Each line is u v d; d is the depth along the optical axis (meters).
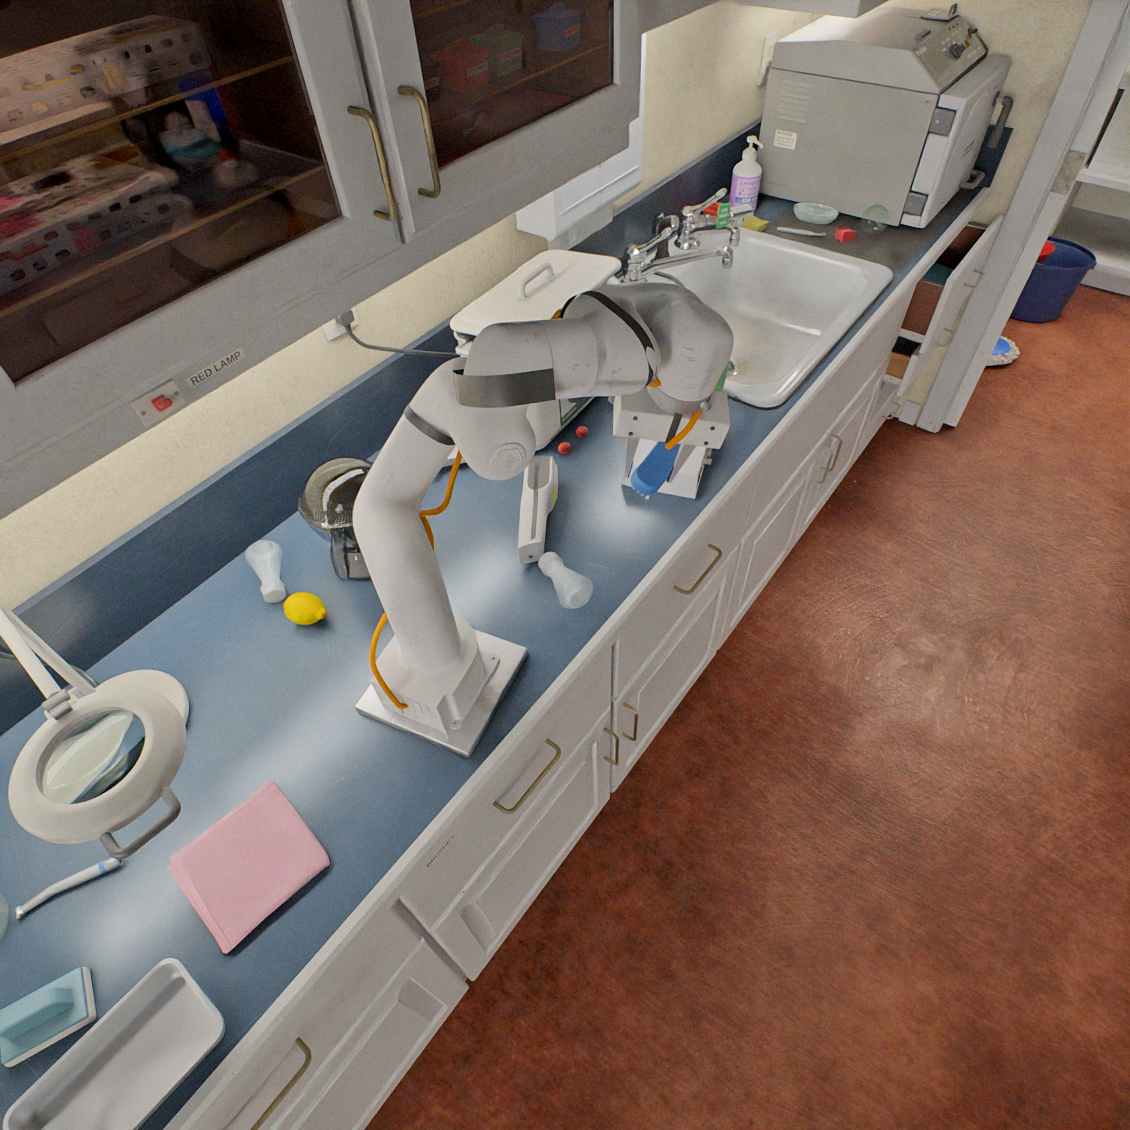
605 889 1.652
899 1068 1.406
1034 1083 1.378
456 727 0.958
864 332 1.556
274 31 0.681
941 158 1.683
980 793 1.753
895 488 2.449
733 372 1.788
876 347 1.792
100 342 0.603
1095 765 1.784
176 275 0.759
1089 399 2.718
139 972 0.801
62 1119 0.714
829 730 1.882
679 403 0.787
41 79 0.557
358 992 0.954
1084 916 1.564
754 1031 1.458
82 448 0.649
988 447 2.564
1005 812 1.720
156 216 0.660
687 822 1.744
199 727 1.000
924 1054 1.418
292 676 1.048
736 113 1.901
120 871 0.875
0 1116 0.718
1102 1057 1.398
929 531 2.315
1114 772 1.770
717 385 1.312
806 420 1.534
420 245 0.860
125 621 1.086
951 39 1.695
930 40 1.639
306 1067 0.841
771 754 1.847
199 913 0.834
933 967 1.516
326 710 1.009
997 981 1.493
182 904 0.847
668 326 0.740
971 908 1.587
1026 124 1.873
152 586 1.097
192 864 0.869
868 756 1.830
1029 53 1.772
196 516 1.104
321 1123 1.081
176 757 0.680
